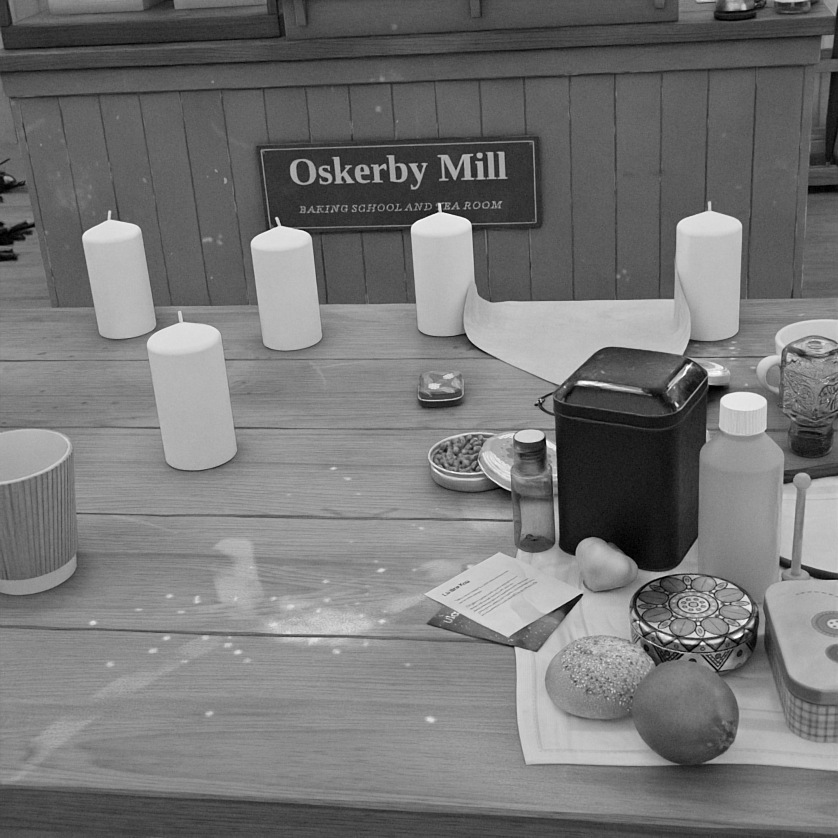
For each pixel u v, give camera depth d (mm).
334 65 2826
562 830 821
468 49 2751
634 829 812
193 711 935
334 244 3010
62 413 1423
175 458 1277
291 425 1355
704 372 1059
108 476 1279
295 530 1158
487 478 1193
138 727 923
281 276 1503
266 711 929
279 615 1038
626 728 885
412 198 2923
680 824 806
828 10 2682
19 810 884
